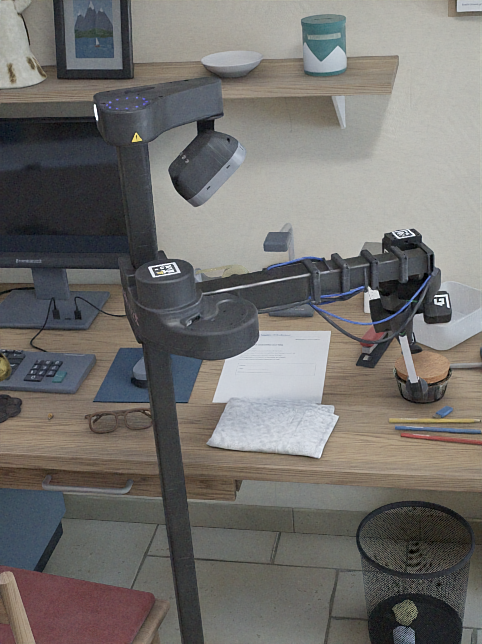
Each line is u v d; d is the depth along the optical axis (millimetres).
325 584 2640
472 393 1995
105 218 2328
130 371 2163
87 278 2601
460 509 2701
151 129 1478
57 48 2216
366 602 2572
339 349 2187
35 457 1921
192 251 2511
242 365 2155
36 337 2339
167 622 2561
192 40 2277
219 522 2860
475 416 1923
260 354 2191
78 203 2327
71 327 2352
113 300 2481
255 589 2643
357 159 2328
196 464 1858
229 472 1852
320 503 2778
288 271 1618
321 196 2384
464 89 2213
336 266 1627
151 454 1891
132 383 2119
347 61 2188
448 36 2170
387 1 2162
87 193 2313
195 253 2511
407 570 2520
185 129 2373
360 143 2310
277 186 2393
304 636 2485
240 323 1477
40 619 1917
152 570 2737
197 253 2510
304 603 2585
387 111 2266
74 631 1883
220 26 2252
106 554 2809
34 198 2343
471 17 2145
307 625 2517
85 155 2279
